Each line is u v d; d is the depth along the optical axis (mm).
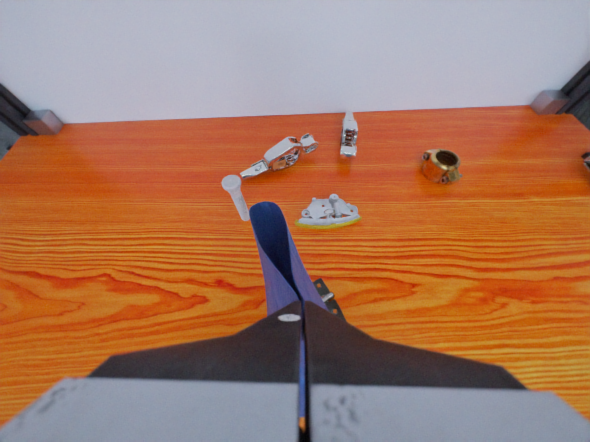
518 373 270
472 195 400
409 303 311
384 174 426
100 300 317
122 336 294
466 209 385
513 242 354
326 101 494
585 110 876
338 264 339
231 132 490
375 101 500
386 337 290
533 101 514
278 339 53
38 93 451
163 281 330
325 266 338
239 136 483
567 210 382
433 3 360
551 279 325
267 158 406
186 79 441
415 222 374
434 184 413
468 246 352
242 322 301
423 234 363
